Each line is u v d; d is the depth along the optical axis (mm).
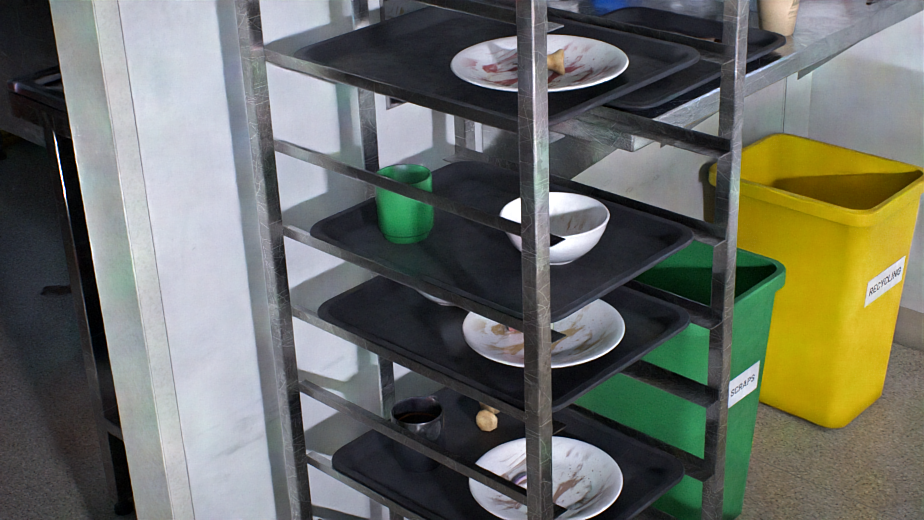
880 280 2907
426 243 1996
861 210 2757
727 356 2041
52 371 3387
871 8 2650
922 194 3177
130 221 1942
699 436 2522
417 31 2029
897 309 3035
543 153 1585
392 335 2026
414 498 2108
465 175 2199
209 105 1992
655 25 2591
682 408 2490
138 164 1925
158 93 1921
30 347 3499
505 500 2084
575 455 2171
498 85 1748
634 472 2147
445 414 2315
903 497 2810
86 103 1899
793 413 3078
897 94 3133
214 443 2181
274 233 1994
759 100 3122
